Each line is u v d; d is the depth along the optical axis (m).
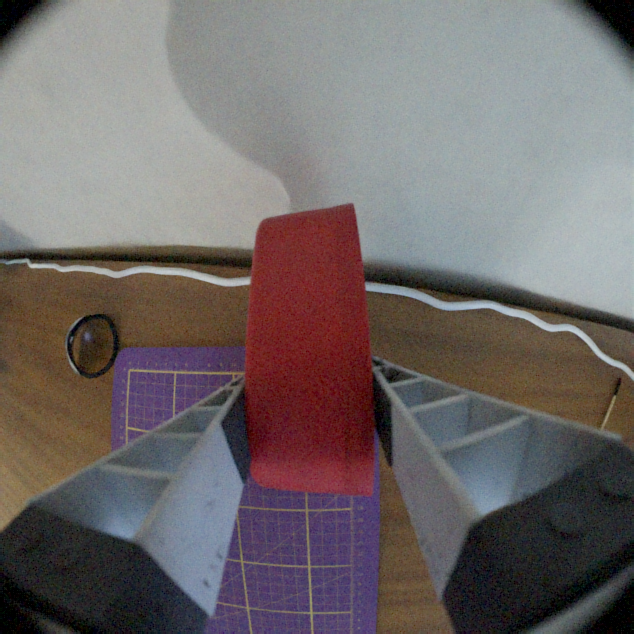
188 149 0.134
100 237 0.241
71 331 0.196
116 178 0.155
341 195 0.162
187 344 0.207
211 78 0.089
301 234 0.096
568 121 0.066
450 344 0.195
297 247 0.094
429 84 0.080
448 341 0.195
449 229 0.168
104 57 0.066
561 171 0.092
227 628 0.115
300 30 0.066
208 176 0.156
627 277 0.136
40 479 0.161
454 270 0.213
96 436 0.181
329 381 0.076
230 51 0.076
